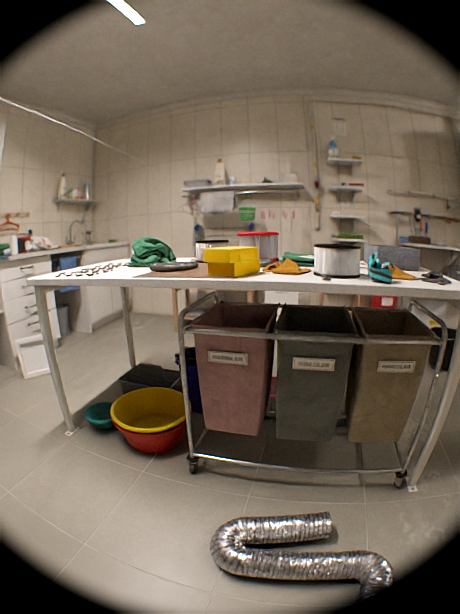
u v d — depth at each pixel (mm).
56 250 2252
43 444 1121
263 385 959
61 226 2966
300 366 879
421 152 2269
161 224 3256
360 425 882
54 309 2317
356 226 2683
